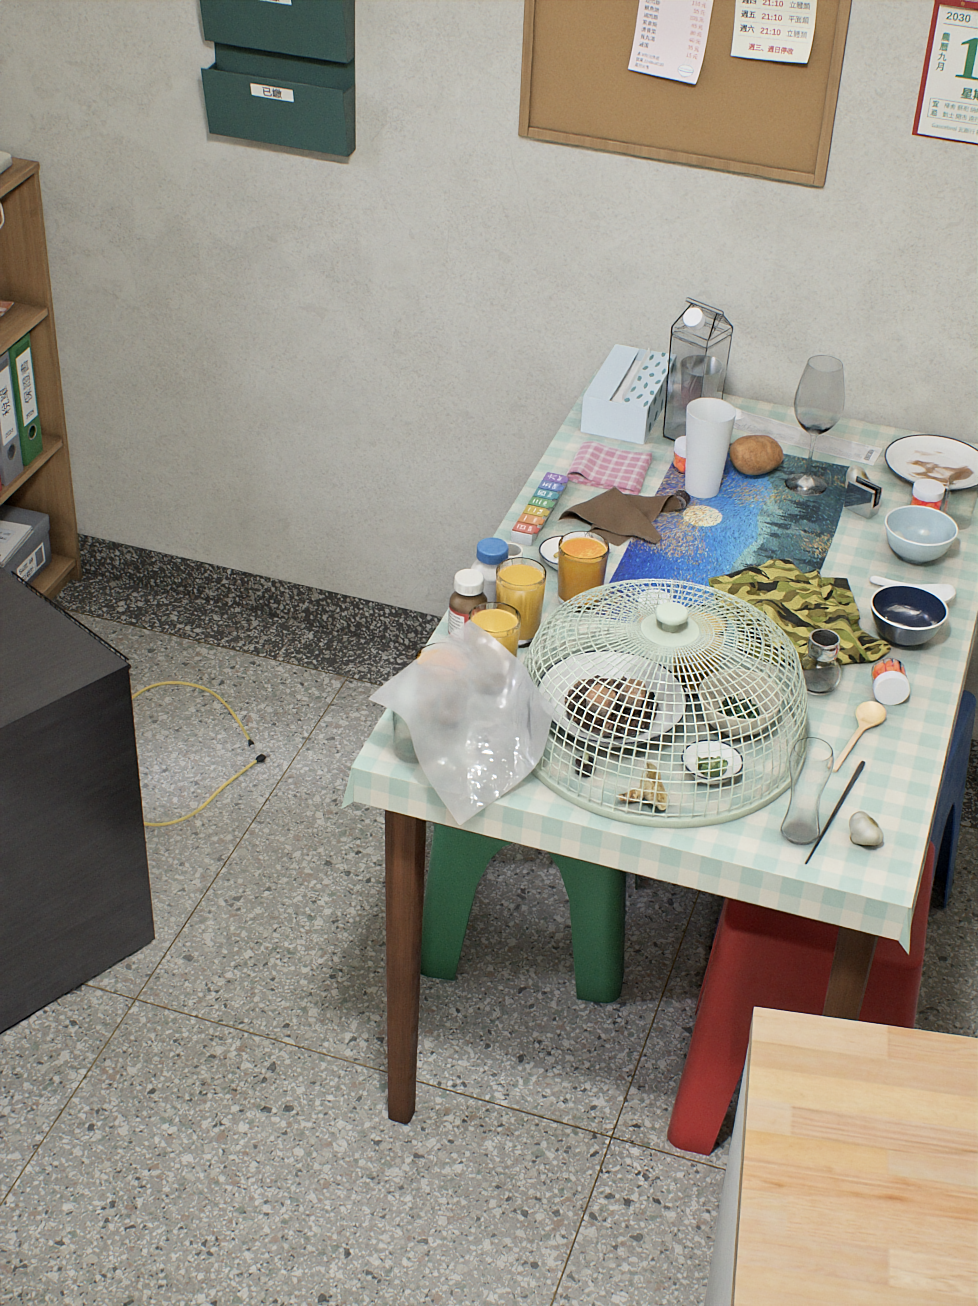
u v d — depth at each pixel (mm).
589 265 3379
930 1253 1753
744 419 3337
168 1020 3163
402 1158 2958
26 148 3614
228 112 3378
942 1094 1906
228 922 3351
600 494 3083
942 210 3117
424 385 3633
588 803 2487
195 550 4053
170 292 3697
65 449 3963
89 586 4148
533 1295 2771
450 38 3219
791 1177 1816
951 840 3332
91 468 4016
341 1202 2887
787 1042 1953
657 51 3102
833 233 3200
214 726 3783
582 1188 2927
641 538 3018
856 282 3237
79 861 3061
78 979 3195
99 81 3481
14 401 3746
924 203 3120
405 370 3627
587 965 3196
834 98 3051
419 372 3620
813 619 2840
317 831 3550
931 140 3057
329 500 3863
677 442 3169
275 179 3481
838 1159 1836
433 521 3809
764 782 2555
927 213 3128
